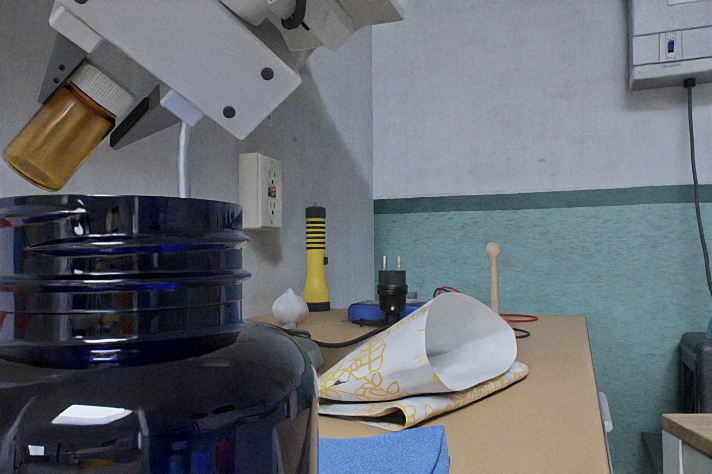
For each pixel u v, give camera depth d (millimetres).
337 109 1298
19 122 551
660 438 1241
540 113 1377
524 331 723
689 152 1266
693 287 1258
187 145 526
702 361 1052
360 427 340
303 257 1120
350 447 270
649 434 1268
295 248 1088
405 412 325
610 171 1320
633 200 1303
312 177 1165
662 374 1276
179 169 524
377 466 243
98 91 282
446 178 1455
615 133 1318
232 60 266
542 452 296
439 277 1456
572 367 509
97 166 639
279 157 1034
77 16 238
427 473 232
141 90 706
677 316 1268
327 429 337
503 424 344
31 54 565
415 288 1477
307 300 1008
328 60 1255
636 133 1303
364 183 1459
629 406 1298
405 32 1501
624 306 1305
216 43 259
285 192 1054
